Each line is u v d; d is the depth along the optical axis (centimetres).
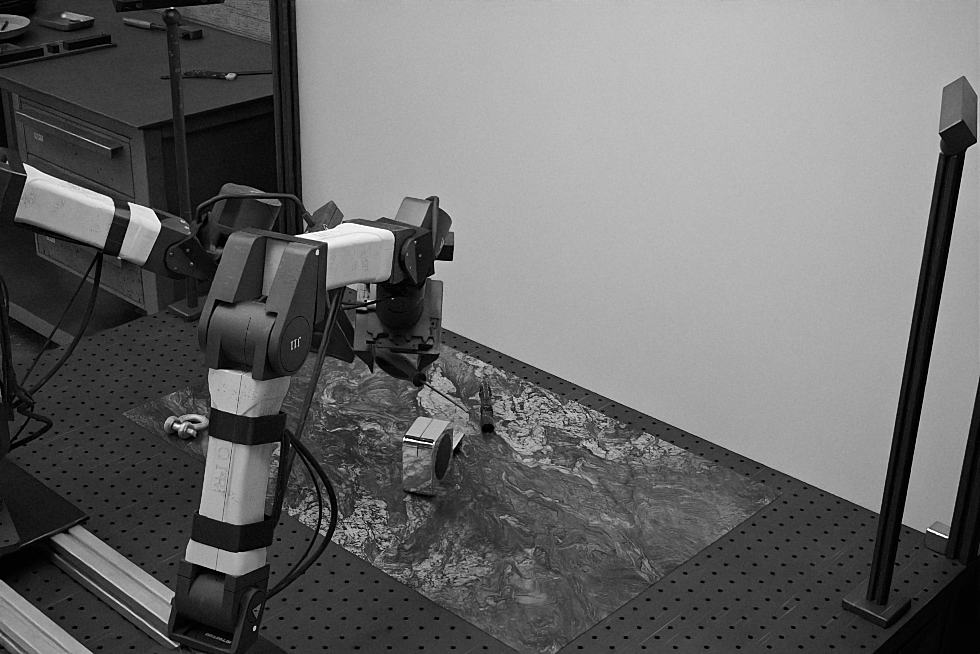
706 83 182.3
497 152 212.2
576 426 203.5
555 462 194.1
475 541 176.1
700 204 188.8
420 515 181.3
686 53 183.0
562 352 215.4
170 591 158.7
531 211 211.0
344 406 207.5
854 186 171.8
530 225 212.0
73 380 213.4
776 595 167.1
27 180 154.2
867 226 172.2
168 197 329.5
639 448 198.1
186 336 228.2
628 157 194.9
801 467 190.4
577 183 202.9
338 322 175.8
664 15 183.6
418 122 222.2
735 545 176.6
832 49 168.2
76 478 188.0
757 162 180.5
